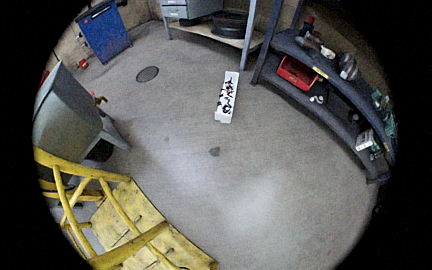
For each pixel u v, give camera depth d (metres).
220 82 0.981
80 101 0.355
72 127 0.321
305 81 0.847
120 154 0.726
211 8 0.944
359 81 0.540
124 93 0.958
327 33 0.613
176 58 1.145
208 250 0.507
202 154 0.736
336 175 0.653
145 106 0.887
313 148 0.745
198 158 0.726
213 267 0.414
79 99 0.354
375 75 0.445
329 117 0.711
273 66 0.912
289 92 0.793
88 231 0.459
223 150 0.747
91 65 1.301
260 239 0.527
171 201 0.621
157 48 1.271
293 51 0.572
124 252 0.201
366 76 0.548
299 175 0.673
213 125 0.816
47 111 0.183
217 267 0.422
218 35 0.954
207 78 1.001
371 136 0.474
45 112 0.175
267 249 0.496
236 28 0.865
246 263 0.464
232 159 0.724
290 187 0.646
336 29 0.515
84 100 0.406
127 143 0.716
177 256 0.479
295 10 0.652
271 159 0.721
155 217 0.572
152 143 0.763
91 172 0.368
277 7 0.394
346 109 0.746
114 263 0.140
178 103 0.892
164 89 0.956
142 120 0.835
